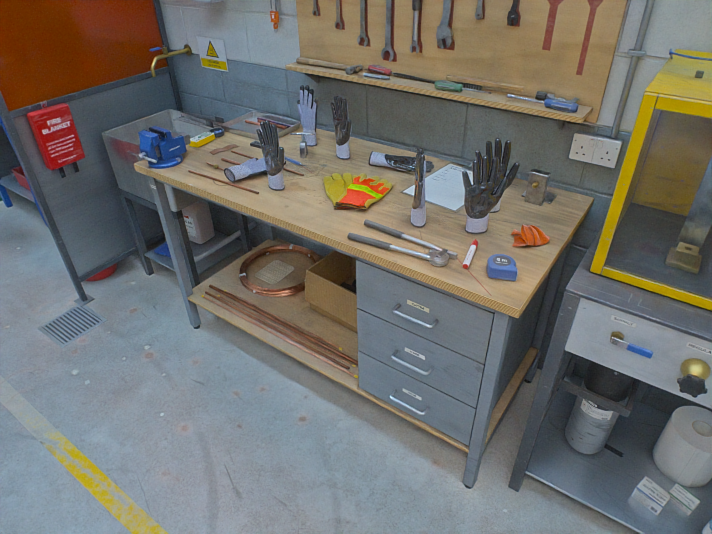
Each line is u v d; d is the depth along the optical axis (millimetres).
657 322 1162
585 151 1627
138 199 2515
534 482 1812
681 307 1192
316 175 1872
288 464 1898
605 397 1588
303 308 2306
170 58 2662
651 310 1186
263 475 1862
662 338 1178
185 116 2521
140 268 2967
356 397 2151
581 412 1689
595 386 1596
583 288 1260
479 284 1316
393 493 1793
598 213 1746
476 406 1560
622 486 1671
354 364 2018
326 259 2261
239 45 2357
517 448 1929
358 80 1895
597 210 1743
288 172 1899
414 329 1551
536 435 1585
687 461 1607
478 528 1683
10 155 3613
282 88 2331
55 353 2404
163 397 2173
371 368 1789
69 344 2453
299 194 1751
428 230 1539
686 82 1091
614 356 1280
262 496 1795
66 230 2516
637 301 1214
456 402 1605
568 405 1951
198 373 2282
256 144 2098
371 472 1863
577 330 1308
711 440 1583
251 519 1727
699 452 1564
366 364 1795
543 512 1720
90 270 2699
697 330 1127
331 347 2079
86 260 2661
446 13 1677
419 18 1759
